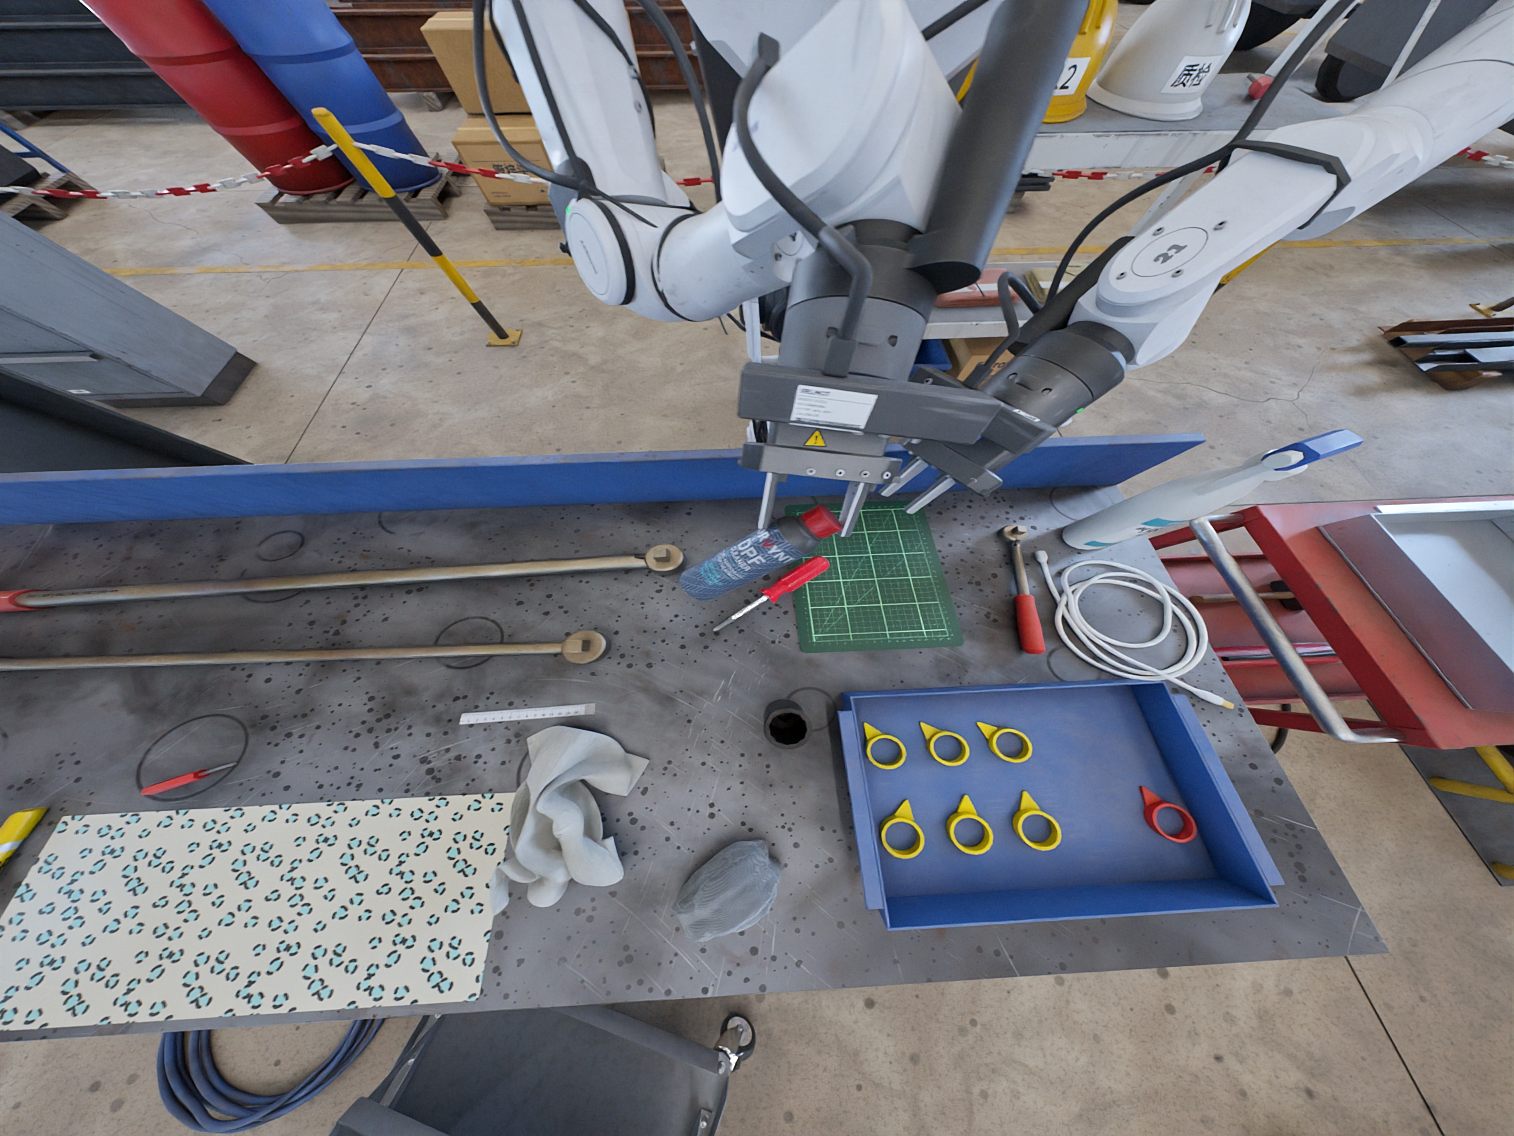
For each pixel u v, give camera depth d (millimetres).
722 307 297
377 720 415
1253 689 764
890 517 527
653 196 292
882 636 454
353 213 2425
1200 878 354
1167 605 464
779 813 378
